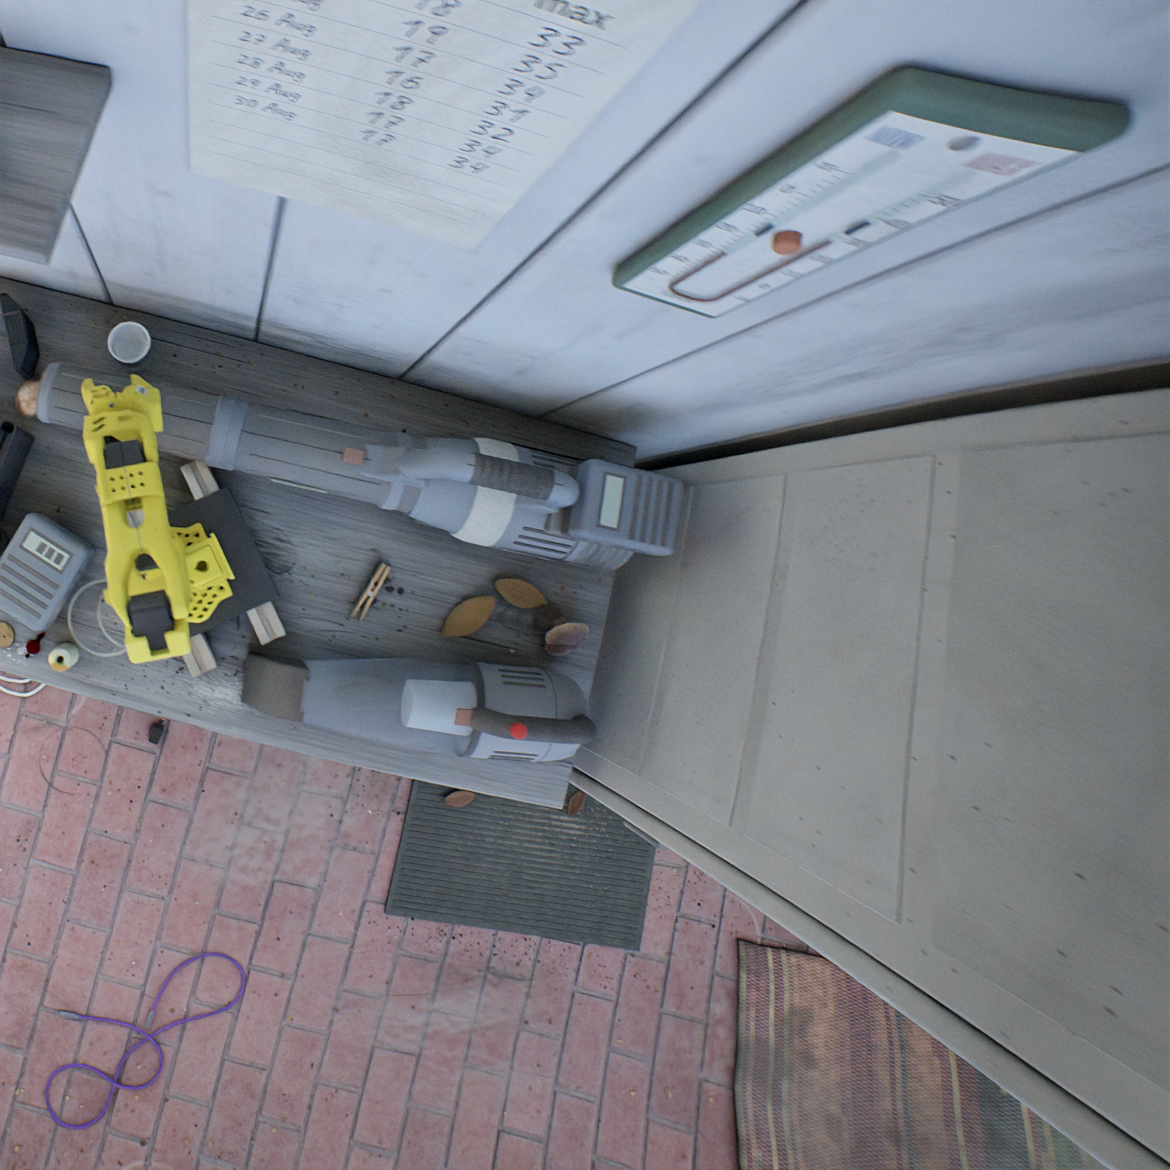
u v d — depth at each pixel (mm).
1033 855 395
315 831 1551
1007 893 402
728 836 601
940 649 466
